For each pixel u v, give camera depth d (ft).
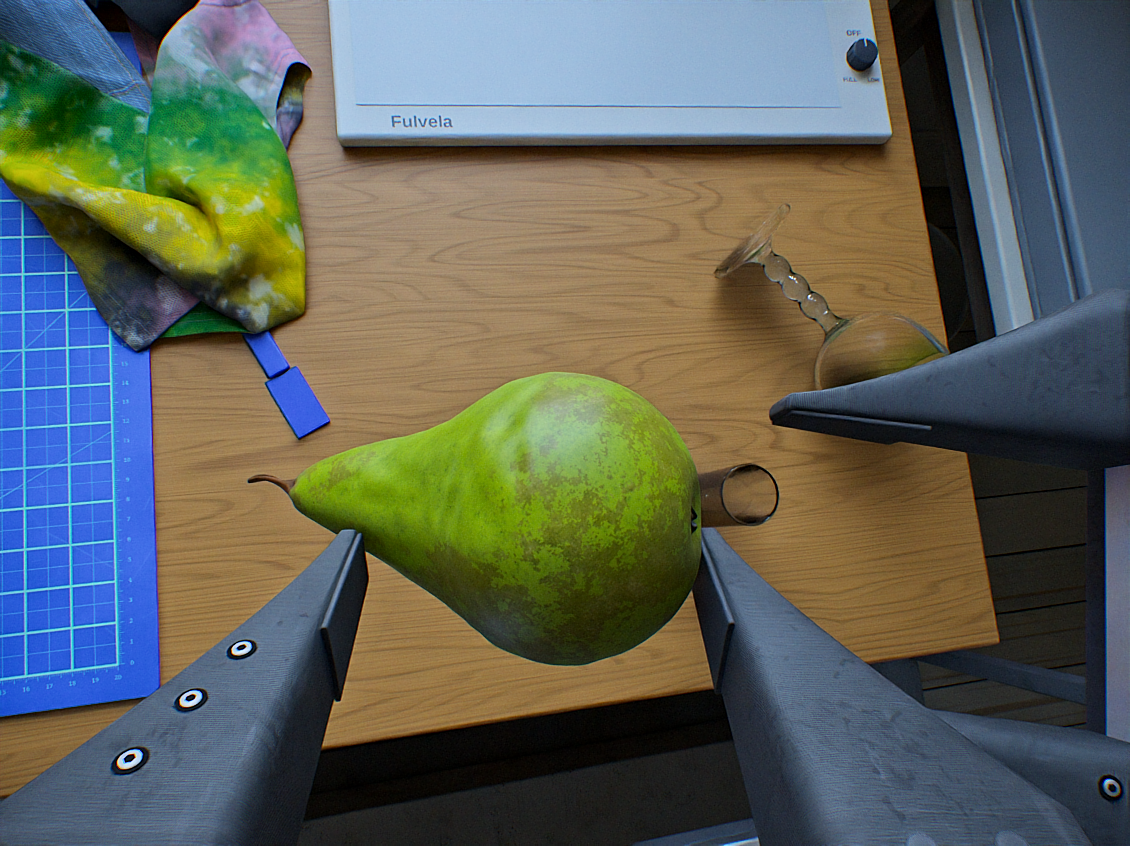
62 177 1.472
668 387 1.789
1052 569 5.028
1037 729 0.523
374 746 3.430
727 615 0.452
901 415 0.534
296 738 0.388
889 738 0.363
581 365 1.758
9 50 1.471
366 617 1.587
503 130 1.754
